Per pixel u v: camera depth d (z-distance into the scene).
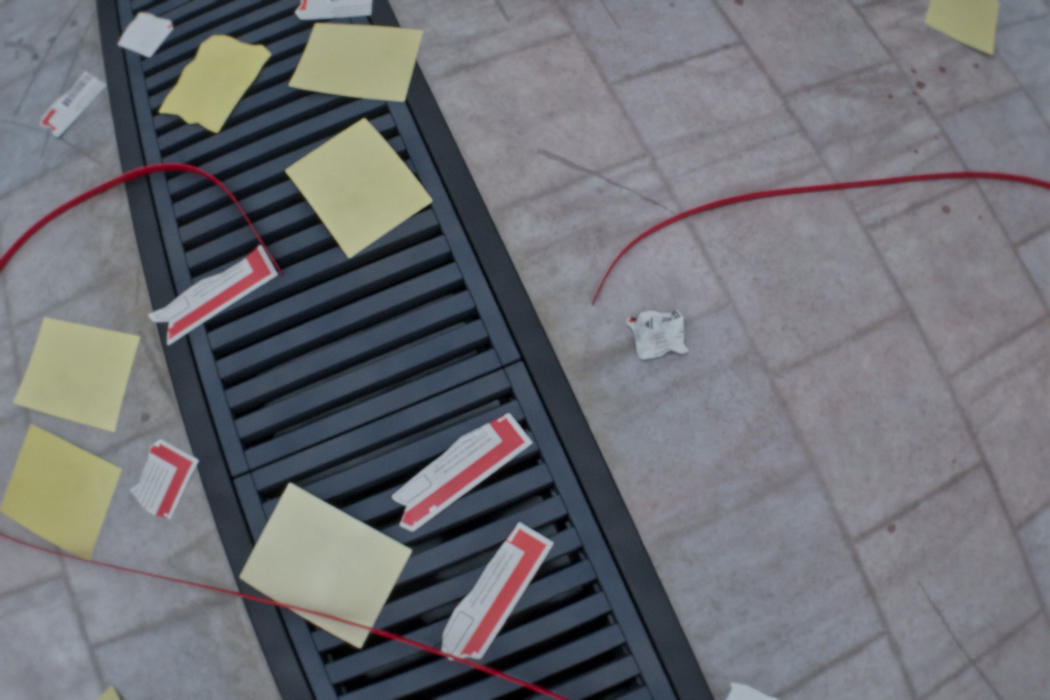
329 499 0.650
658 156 0.743
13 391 0.674
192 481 0.650
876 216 0.725
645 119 0.756
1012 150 0.753
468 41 0.786
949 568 0.621
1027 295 0.700
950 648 0.598
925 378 0.675
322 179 0.730
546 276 0.706
